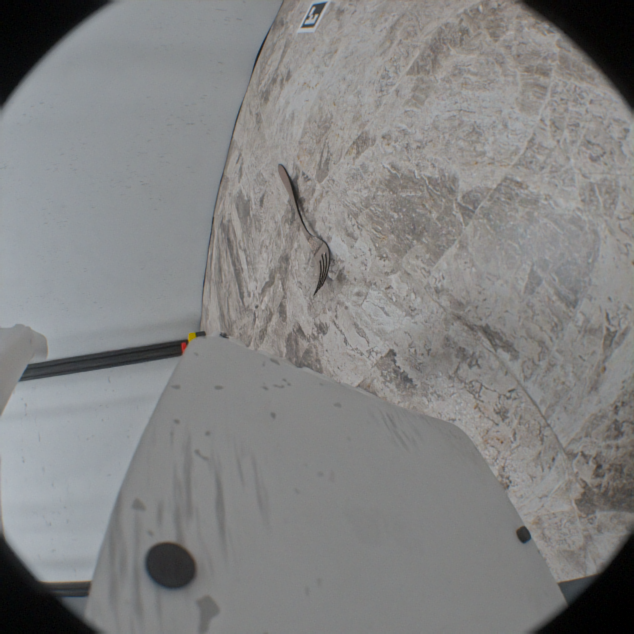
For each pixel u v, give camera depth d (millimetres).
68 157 281
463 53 92
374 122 167
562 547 74
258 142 337
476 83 96
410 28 110
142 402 715
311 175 244
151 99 300
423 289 163
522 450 111
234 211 444
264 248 352
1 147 163
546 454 98
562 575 65
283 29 241
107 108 266
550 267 95
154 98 301
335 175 215
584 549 60
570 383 90
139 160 377
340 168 208
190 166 446
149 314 706
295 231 282
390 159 164
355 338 225
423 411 173
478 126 107
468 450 59
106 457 562
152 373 787
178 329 838
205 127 397
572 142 67
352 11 142
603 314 74
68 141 260
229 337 94
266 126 311
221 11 212
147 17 166
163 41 222
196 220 567
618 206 57
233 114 402
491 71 85
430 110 128
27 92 133
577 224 78
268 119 305
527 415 110
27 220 306
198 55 274
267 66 292
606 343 73
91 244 448
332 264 237
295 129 255
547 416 100
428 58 112
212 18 219
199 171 466
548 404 100
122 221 462
